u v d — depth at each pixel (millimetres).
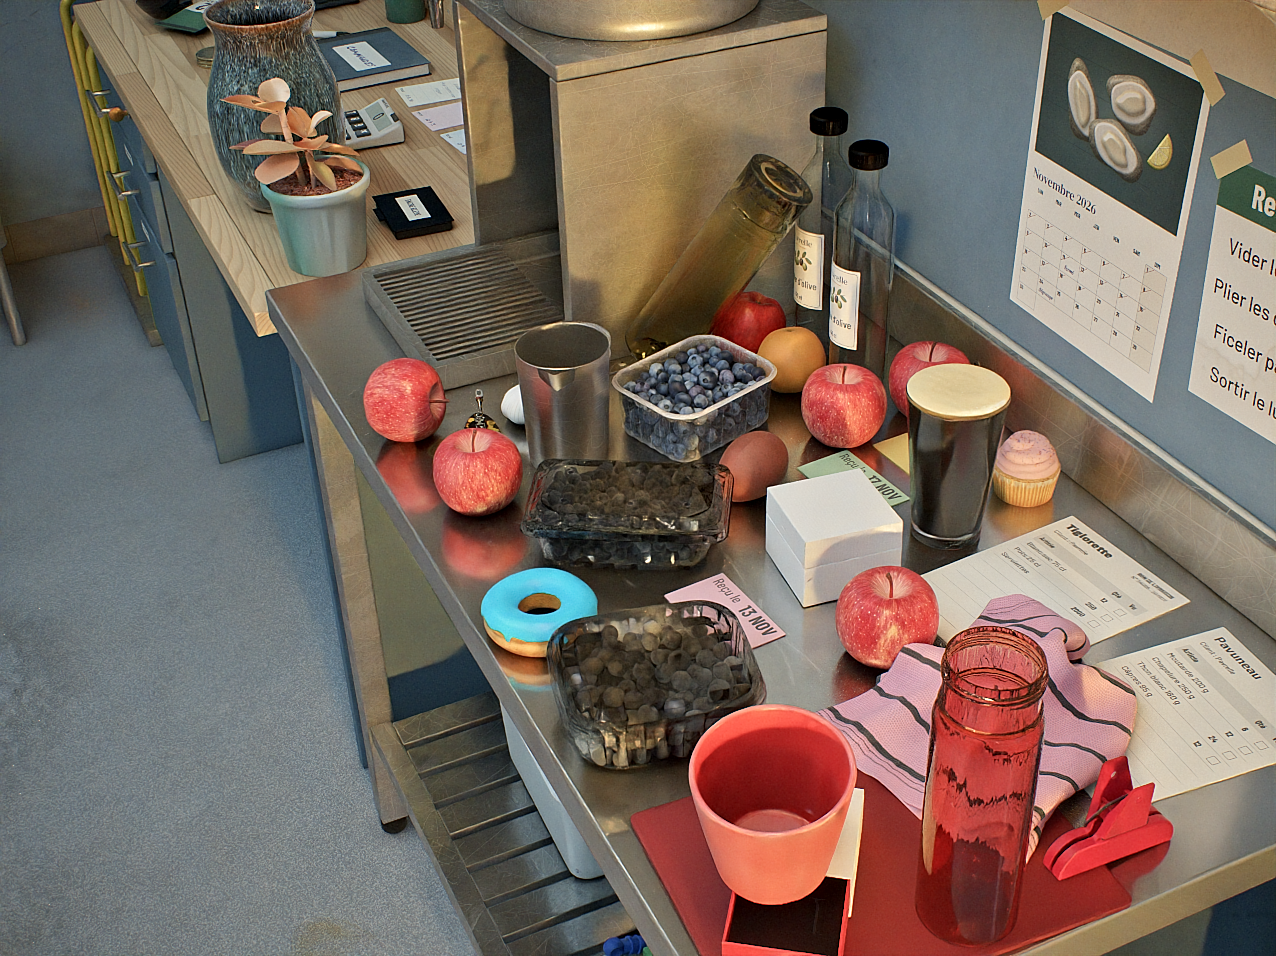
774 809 1124
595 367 1509
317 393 1773
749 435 1513
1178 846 1159
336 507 2051
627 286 1713
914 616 1284
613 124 1608
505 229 1938
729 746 1084
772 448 1503
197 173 2411
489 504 1496
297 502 3108
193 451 3269
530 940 1941
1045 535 1468
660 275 1724
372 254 2169
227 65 2163
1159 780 1211
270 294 1908
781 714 1080
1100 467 1495
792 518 1386
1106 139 1389
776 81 1665
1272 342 1273
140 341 3654
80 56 3599
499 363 1722
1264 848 1156
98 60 3114
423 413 1585
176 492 3149
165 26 2925
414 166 2409
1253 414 1314
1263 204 1243
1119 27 1338
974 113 1556
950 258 1661
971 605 1389
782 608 1395
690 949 1096
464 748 2217
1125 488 1469
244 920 2263
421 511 1532
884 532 1377
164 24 2935
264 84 2068
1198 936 1579
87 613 2844
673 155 1656
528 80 1853
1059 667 1233
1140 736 1251
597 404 1535
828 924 1075
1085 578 1415
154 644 2768
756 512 1514
